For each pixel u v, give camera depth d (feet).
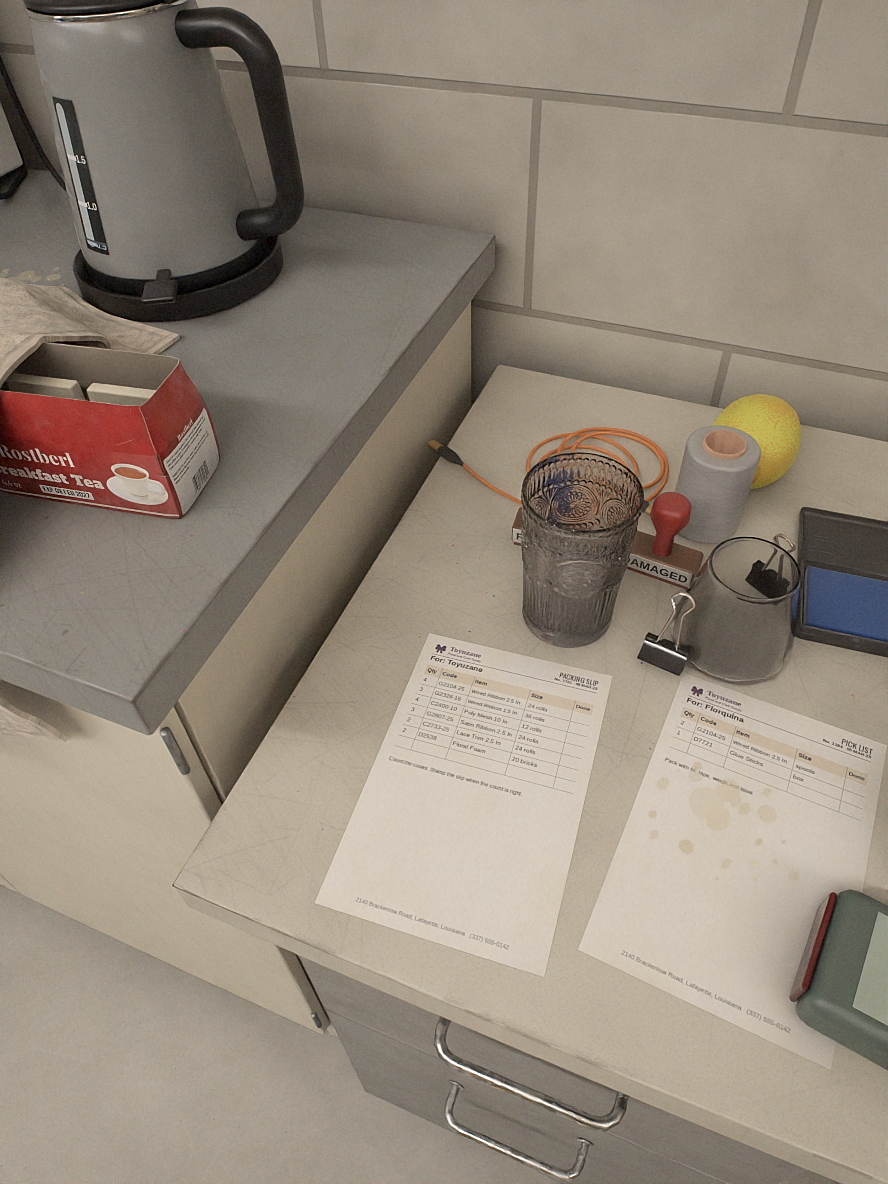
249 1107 3.495
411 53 2.297
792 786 1.729
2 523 1.683
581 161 2.332
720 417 2.301
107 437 1.547
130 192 2.008
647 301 2.553
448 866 1.635
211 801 1.929
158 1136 3.429
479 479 2.414
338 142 2.568
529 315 2.746
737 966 1.489
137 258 2.117
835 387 2.516
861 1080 1.358
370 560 2.470
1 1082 3.579
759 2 1.917
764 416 2.222
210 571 1.572
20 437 1.599
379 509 2.430
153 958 3.929
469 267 2.377
